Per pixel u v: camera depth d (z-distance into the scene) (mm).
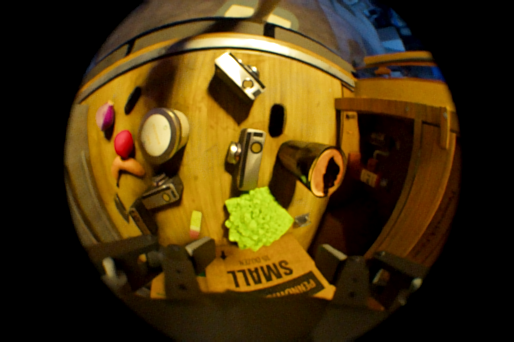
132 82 131
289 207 386
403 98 159
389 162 396
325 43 742
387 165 409
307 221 443
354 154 435
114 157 159
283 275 248
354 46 839
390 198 374
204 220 308
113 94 105
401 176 318
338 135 374
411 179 115
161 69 161
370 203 476
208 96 231
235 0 221
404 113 117
